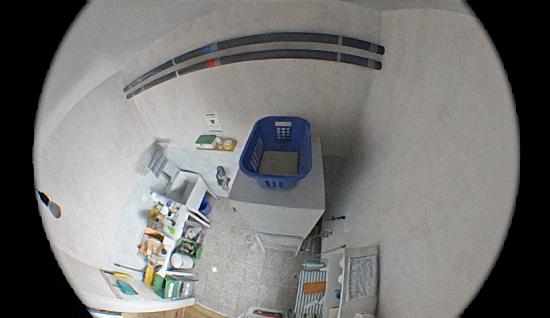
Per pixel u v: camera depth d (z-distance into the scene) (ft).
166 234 4.198
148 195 4.772
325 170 5.131
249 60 2.468
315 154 3.119
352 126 3.557
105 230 1.973
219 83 3.173
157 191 5.391
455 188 0.575
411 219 1.214
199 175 6.667
